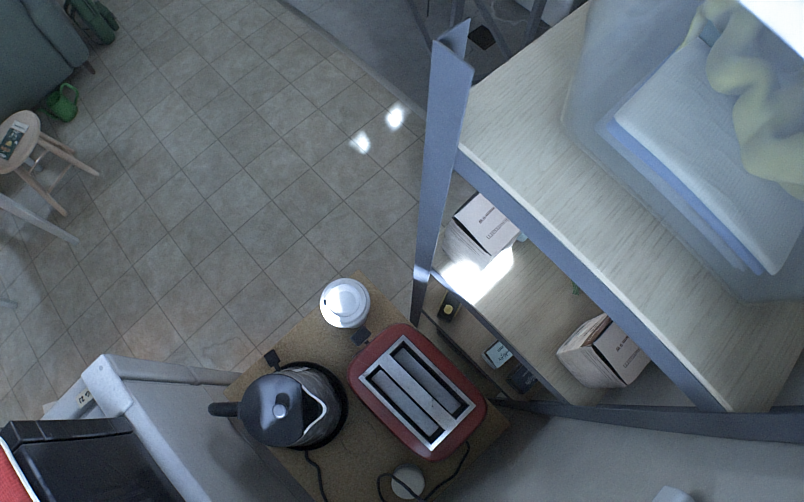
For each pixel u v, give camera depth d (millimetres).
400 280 1835
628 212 292
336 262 1855
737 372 258
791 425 200
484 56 2199
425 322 1285
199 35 2251
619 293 277
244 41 2229
